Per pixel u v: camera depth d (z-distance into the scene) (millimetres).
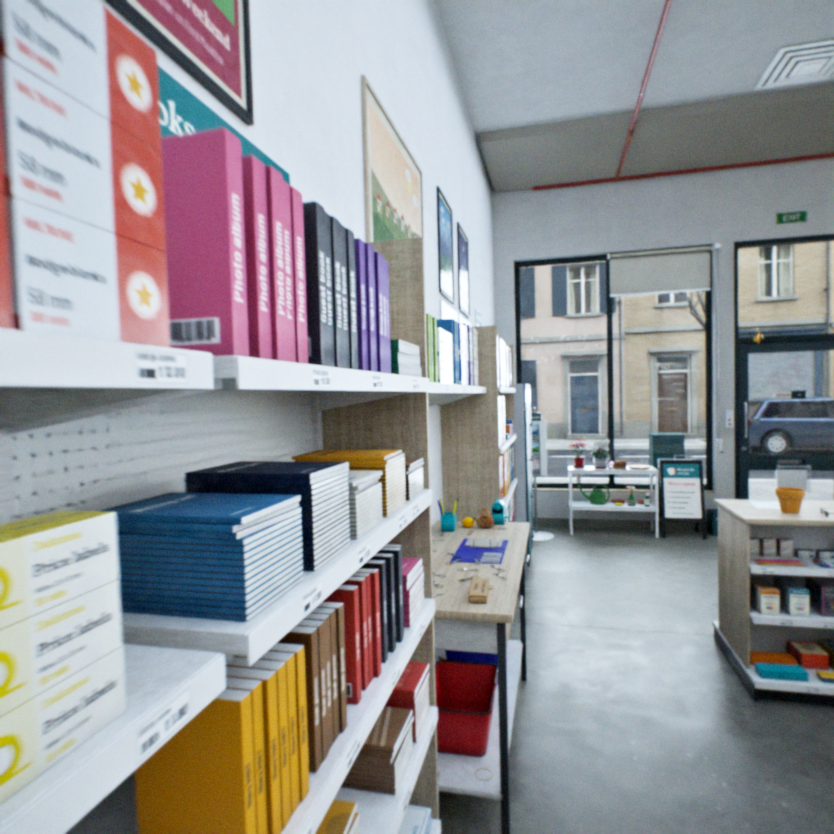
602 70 4444
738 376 6350
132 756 436
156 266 502
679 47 4172
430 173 3397
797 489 3158
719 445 6363
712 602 4330
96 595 430
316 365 789
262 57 1423
